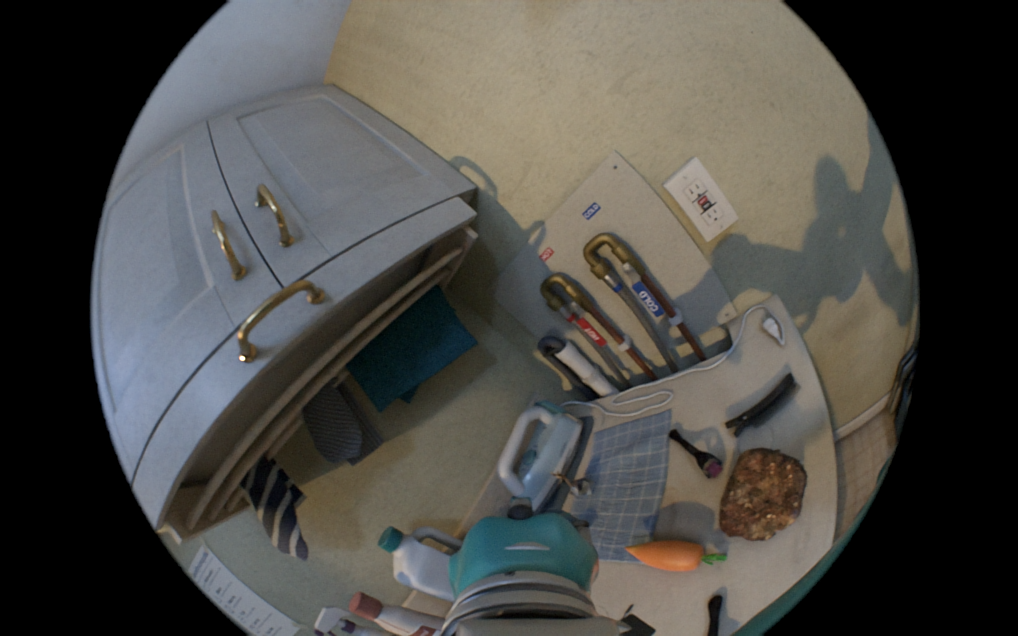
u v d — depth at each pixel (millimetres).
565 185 398
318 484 317
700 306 382
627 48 201
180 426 68
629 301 425
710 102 194
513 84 315
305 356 338
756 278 301
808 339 265
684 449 286
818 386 132
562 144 354
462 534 391
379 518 345
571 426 513
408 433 473
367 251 273
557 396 732
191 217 131
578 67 256
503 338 732
